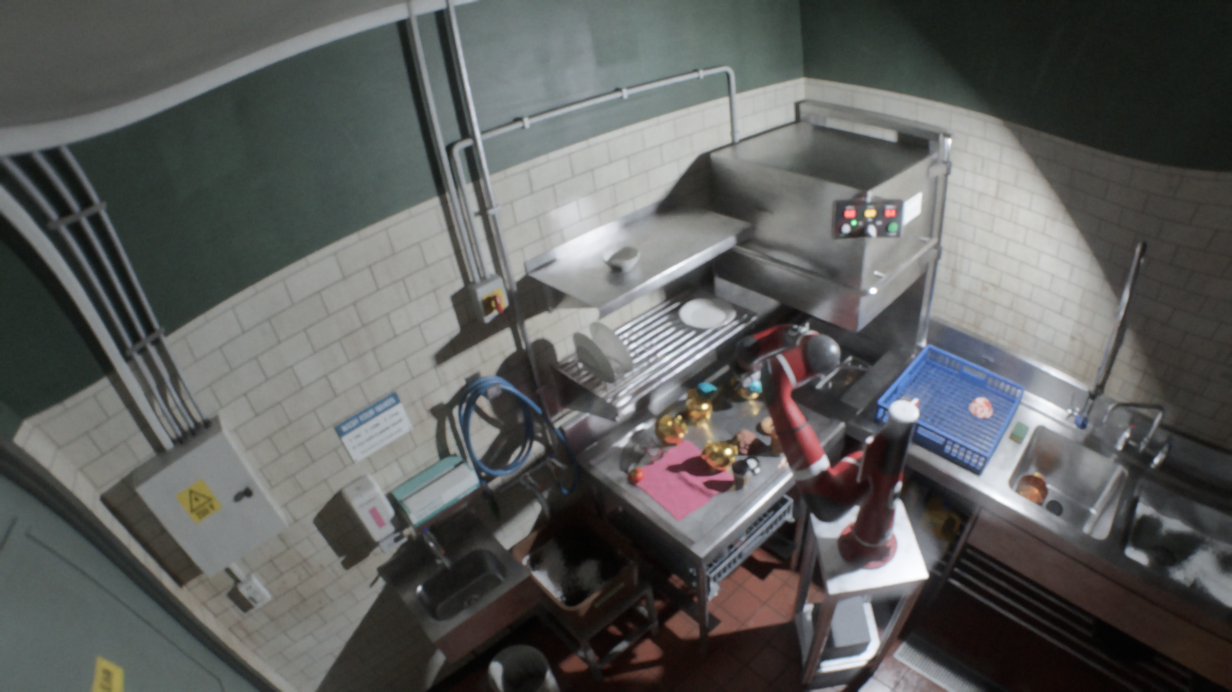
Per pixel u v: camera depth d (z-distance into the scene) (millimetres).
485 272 1685
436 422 1810
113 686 804
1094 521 1890
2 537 770
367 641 1942
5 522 792
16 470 857
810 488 1583
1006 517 1782
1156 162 1348
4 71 350
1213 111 1203
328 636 1805
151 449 1178
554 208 1791
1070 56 1398
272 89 1089
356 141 1298
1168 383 1600
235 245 1187
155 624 1073
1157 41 1218
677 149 2028
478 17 1354
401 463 1776
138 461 1157
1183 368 1535
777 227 2018
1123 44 1272
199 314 1179
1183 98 1232
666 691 2288
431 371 1727
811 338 1583
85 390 1005
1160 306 1526
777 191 1935
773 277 2155
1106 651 1687
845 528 1900
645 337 2105
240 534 1357
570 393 2023
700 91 1983
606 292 1661
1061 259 1812
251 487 1344
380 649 2001
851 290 1827
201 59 648
